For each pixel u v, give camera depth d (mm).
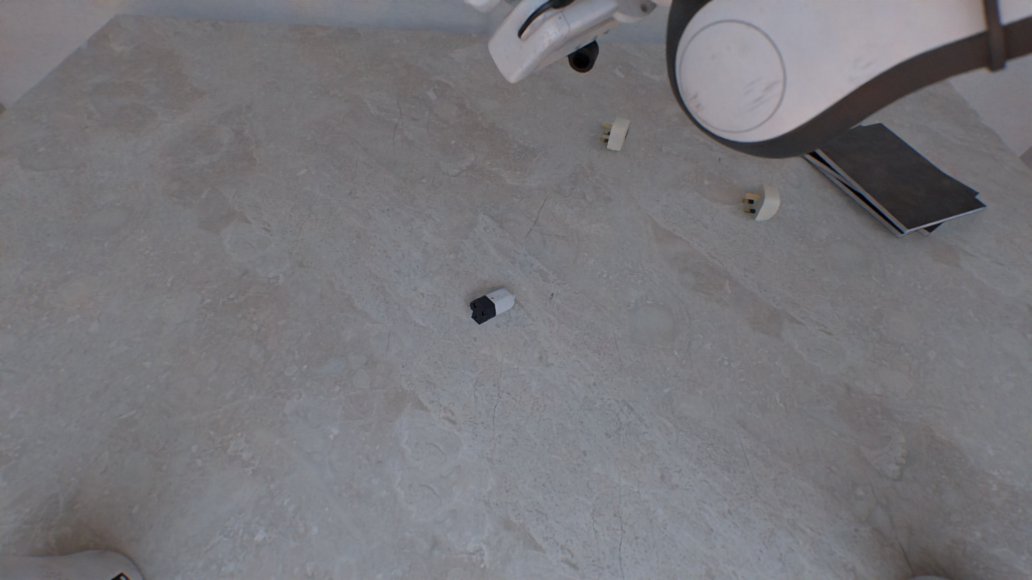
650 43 1166
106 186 758
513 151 854
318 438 538
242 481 508
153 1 1122
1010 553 499
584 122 915
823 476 538
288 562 466
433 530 488
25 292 635
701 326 650
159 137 835
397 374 589
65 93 898
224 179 779
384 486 511
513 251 715
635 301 670
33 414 540
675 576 473
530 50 333
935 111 992
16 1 1132
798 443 559
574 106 946
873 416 583
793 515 512
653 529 498
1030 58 1166
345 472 518
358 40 1060
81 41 1206
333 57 1014
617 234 745
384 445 537
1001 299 701
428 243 717
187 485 503
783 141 211
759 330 650
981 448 565
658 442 552
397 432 546
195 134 844
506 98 952
